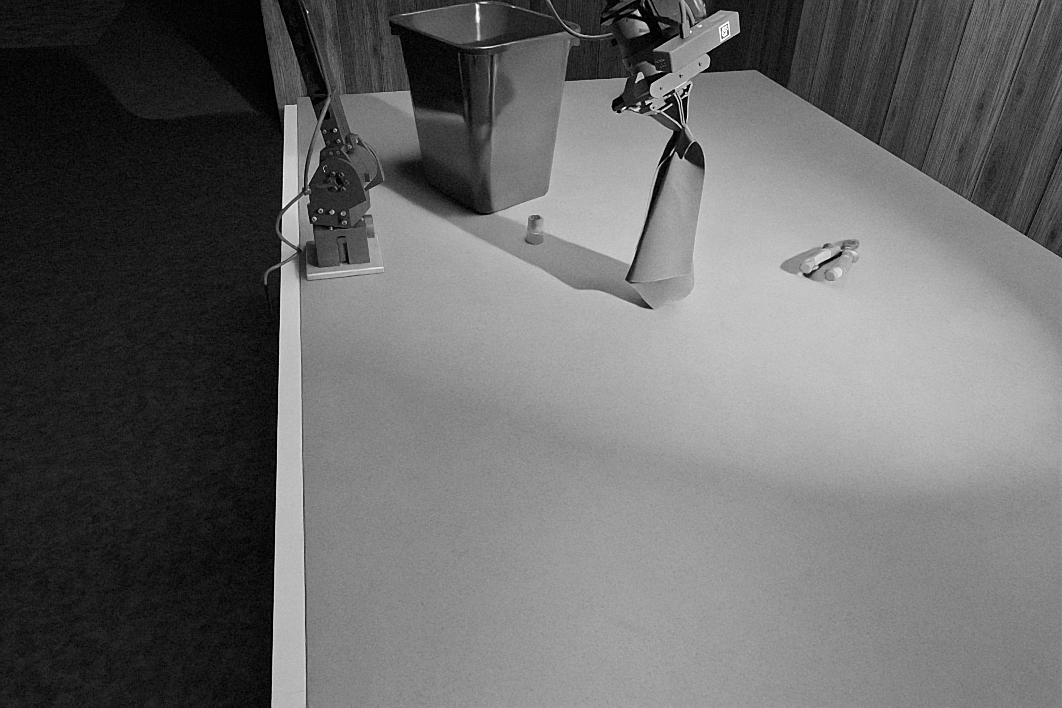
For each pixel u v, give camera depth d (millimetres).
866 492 927
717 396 1071
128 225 3242
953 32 1934
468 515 890
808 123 1960
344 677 726
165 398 2334
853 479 944
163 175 3660
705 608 793
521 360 1132
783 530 878
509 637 763
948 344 1179
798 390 1084
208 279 2897
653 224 1161
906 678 733
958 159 1970
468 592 805
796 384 1095
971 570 836
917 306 1265
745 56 3998
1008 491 931
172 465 2105
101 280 2882
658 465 960
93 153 3866
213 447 2164
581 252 1399
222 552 1869
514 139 1449
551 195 1593
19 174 3648
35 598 1757
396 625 772
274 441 2187
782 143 1846
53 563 1836
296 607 791
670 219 1158
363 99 2067
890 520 892
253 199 3461
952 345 1177
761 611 790
